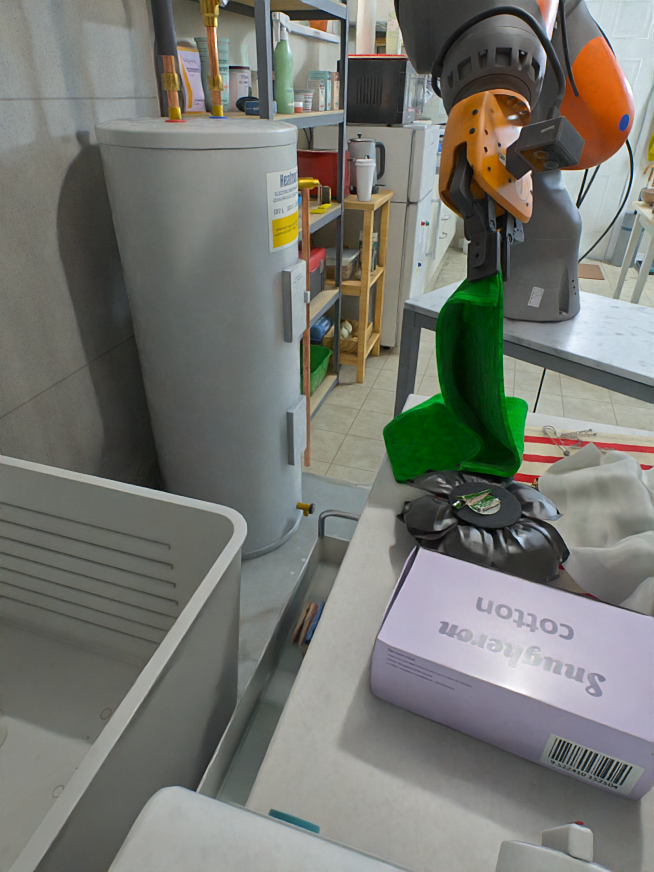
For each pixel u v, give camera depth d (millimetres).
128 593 733
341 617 421
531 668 320
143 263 1246
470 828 302
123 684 767
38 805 637
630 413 2545
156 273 1242
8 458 696
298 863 172
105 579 734
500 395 497
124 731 421
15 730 710
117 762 422
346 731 346
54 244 1282
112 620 773
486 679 314
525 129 485
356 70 2466
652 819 307
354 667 385
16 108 1125
